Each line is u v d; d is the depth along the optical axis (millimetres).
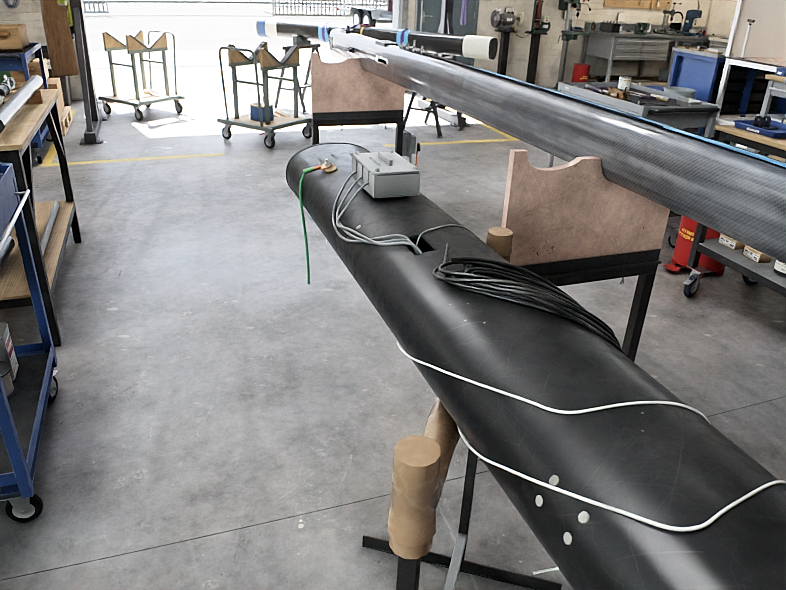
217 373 2566
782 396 2559
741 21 6586
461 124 6829
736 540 507
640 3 9750
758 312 3235
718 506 540
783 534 512
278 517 1897
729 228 1495
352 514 1921
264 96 5735
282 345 2778
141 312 2992
